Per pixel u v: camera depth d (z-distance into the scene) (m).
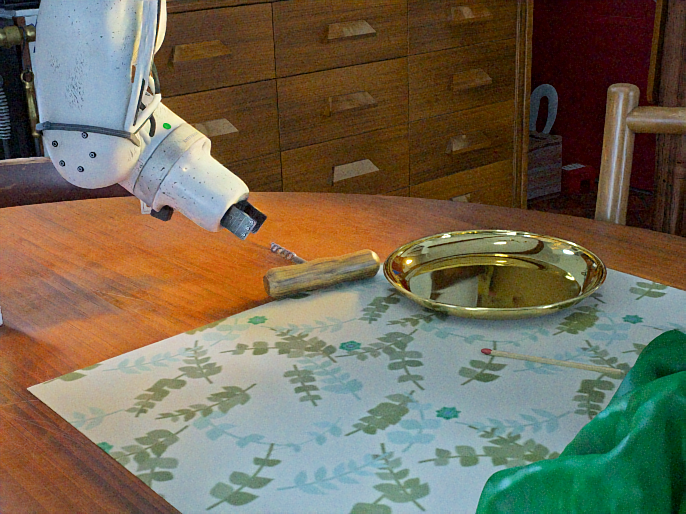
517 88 3.079
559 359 0.678
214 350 0.711
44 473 0.567
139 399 0.645
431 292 0.795
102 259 0.900
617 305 0.761
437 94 2.871
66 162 0.779
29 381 0.677
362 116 2.709
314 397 0.639
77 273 0.869
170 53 2.287
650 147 3.516
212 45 2.332
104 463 0.575
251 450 0.581
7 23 1.962
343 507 0.524
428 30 2.785
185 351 0.711
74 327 0.759
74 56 0.750
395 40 2.716
